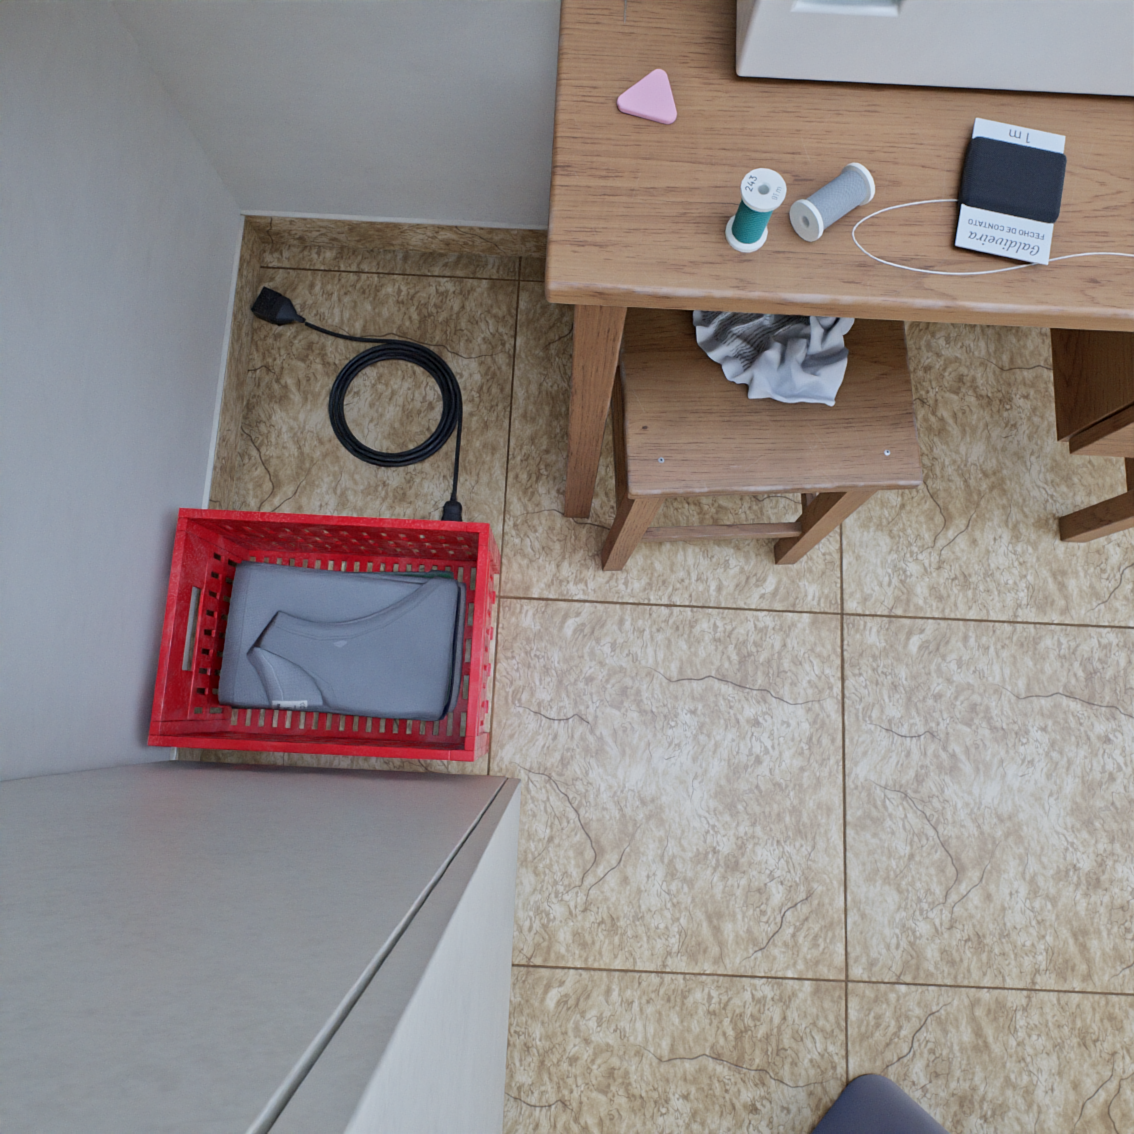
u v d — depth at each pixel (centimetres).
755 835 118.4
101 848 46.5
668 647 123.1
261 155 113.2
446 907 37.6
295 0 87.8
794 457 81.5
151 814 60.3
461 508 124.9
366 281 132.8
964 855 118.3
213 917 33.3
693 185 53.3
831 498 95.1
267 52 95.1
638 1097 112.2
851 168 51.3
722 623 123.8
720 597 124.5
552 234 52.6
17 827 52.0
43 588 82.5
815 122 54.3
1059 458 129.1
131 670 100.4
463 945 40.7
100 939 29.6
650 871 117.4
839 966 115.5
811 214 50.5
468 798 81.0
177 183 105.9
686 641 123.2
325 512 126.0
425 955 30.2
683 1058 113.1
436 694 108.8
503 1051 94.0
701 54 55.1
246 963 27.8
